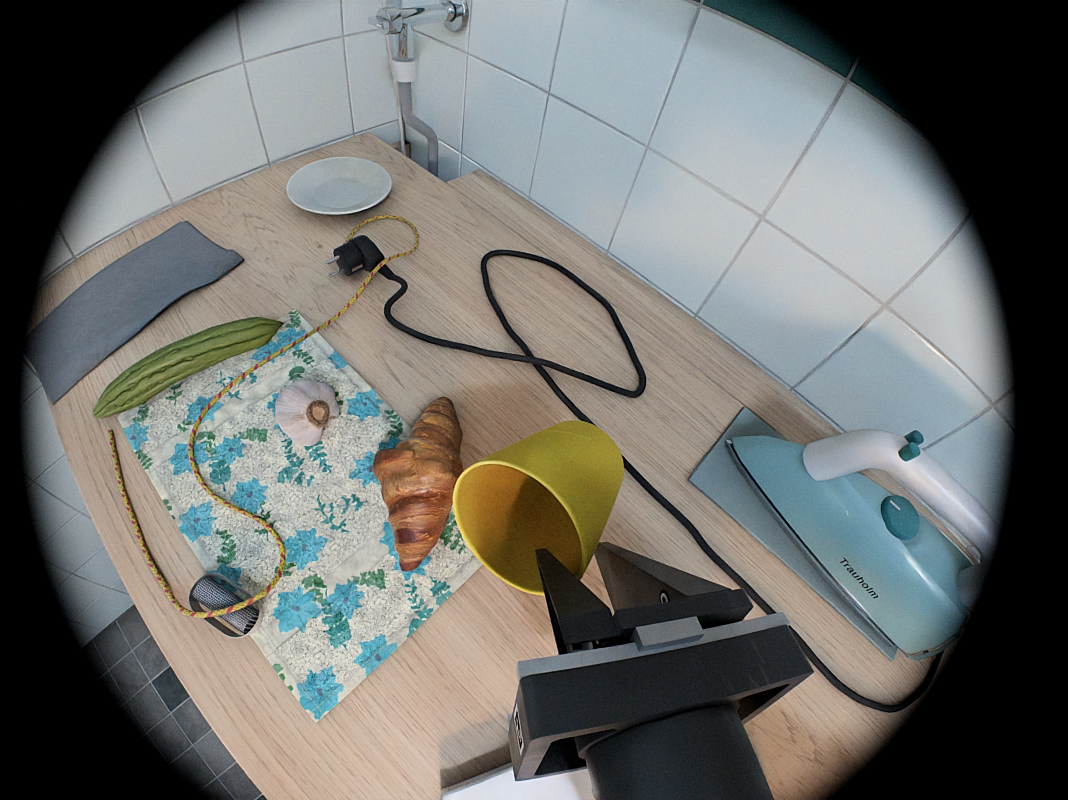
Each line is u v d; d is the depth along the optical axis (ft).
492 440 1.361
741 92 1.185
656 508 1.323
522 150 1.909
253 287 1.539
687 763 0.370
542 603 1.135
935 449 1.359
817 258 1.328
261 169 1.936
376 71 1.998
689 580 0.557
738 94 1.194
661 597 0.561
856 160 1.078
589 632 0.460
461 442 1.342
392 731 0.934
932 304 1.138
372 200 1.800
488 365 1.509
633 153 1.561
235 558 1.060
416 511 1.058
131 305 1.413
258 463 1.198
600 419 1.461
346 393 1.354
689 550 1.268
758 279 1.516
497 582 1.146
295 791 0.833
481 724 0.970
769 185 1.299
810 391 1.618
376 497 1.202
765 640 0.458
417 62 1.989
